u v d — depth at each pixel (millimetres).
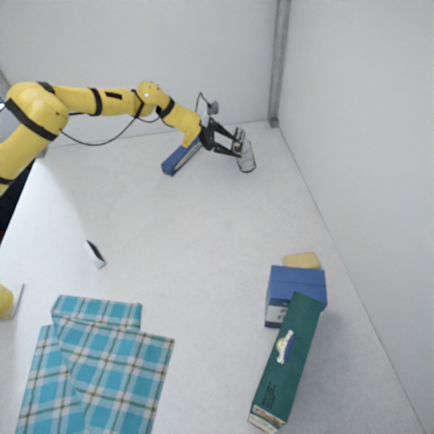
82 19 1026
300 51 1013
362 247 787
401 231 621
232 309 839
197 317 830
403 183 594
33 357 784
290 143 1256
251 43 1158
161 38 1102
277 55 1167
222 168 1223
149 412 690
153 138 1385
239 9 1065
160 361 759
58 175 1254
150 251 980
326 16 807
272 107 1340
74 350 779
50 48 1079
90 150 1353
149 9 1029
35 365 771
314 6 868
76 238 1032
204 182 1176
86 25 1040
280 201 1089
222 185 1159
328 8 791
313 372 726
